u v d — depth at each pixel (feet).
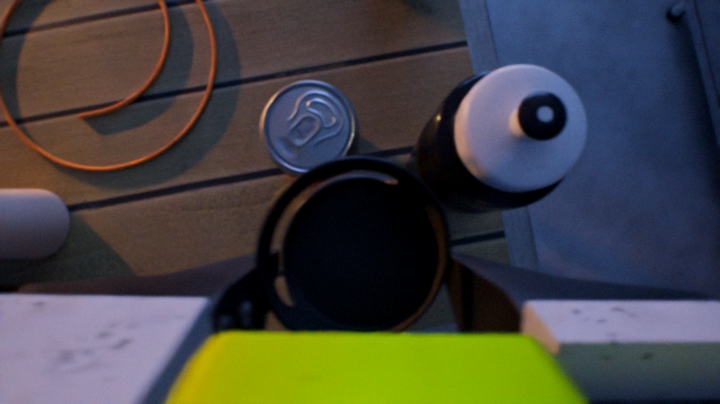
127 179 1.150
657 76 4.222
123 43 1.175
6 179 1.151
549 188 0.632
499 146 0.551
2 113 1.163
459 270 0.348
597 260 4.105
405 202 0.413
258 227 1.141
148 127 1.159
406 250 0.410
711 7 3.663
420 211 0.411
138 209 1.145
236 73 1.169
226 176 1.150
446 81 1.166
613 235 4.120
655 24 4.256
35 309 0.199
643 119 4.194
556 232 4.123
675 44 4.243
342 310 0.407
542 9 4.268
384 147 1.155
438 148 0.638
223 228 1.141
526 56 4.236
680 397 0.188
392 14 1.179
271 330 1.124
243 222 1.142
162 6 1.167
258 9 1.180
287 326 0.330
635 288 0.248
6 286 1.116
